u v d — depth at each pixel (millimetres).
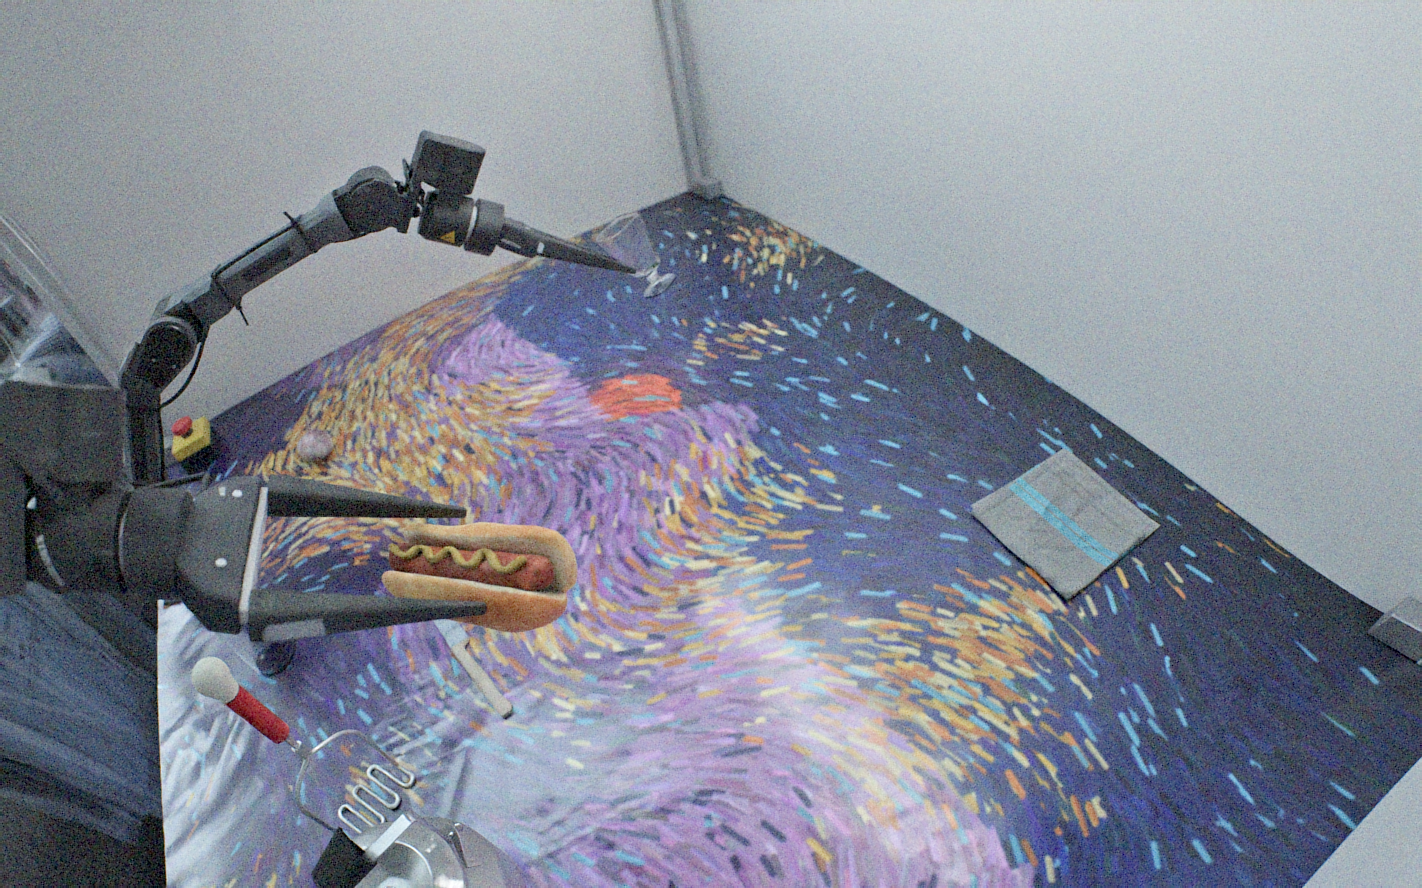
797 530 768
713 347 1020
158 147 876
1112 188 627
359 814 615
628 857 561
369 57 964
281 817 625
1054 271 762
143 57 803
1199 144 519
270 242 657
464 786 628
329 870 416
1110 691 572
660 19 1144
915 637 655
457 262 1271
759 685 652
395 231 1172
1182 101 512
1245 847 452
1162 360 677
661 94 1259
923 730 591
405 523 884
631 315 1118
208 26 821
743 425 896
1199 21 470
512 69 1095
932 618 665
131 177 879
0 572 265
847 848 534
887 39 784
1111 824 494
